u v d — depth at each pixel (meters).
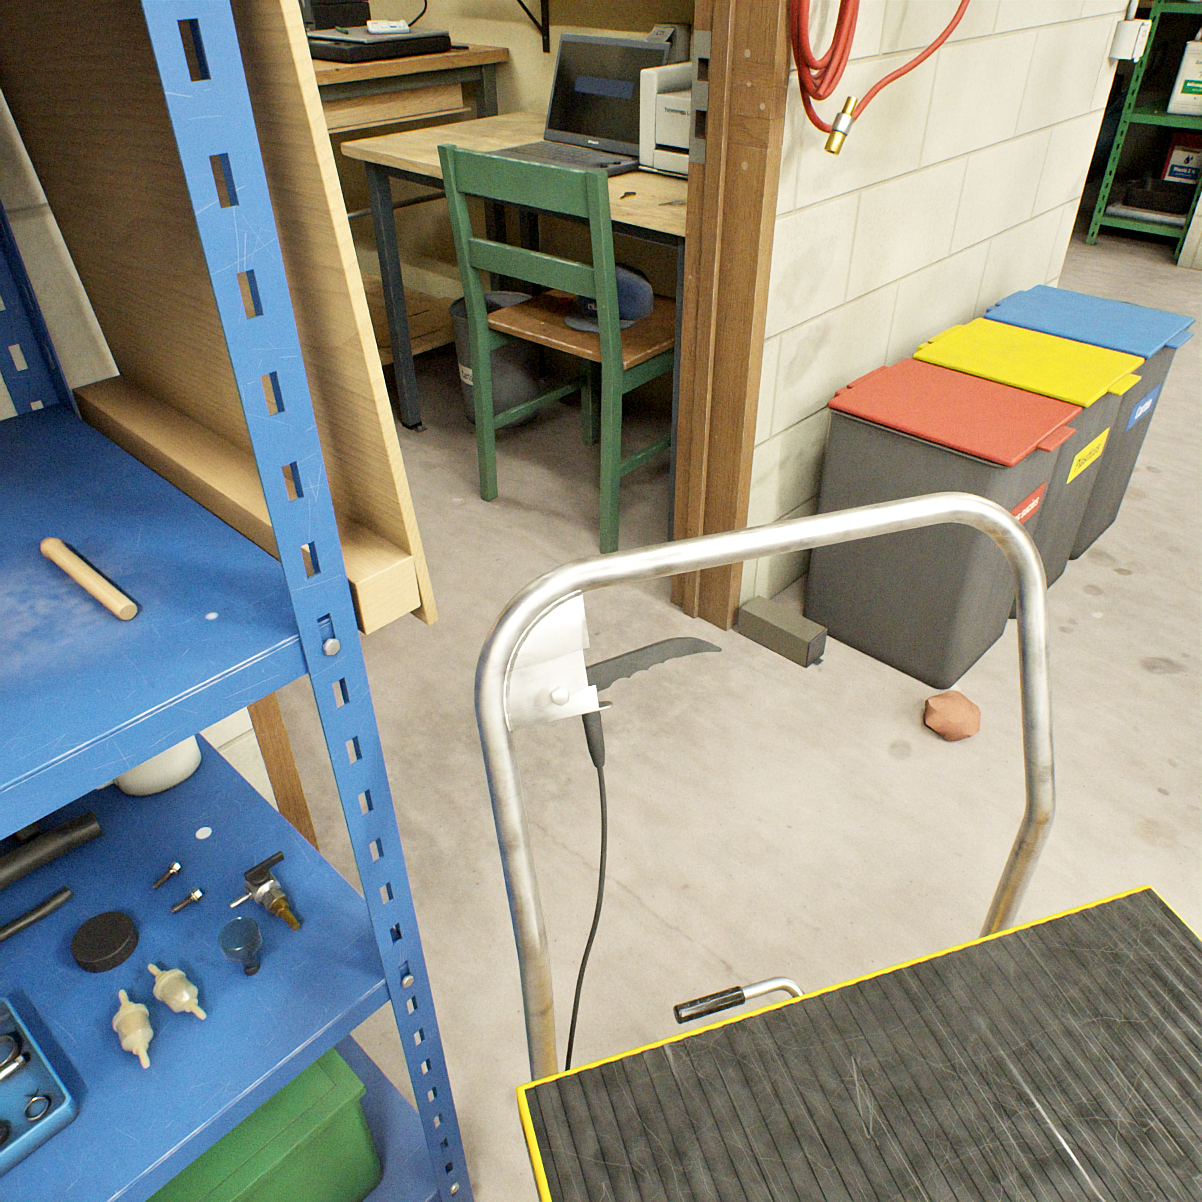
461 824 1.520
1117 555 2.136
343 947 0.776
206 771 0.938
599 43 2.024
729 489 1.744
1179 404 2.784
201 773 0.936
